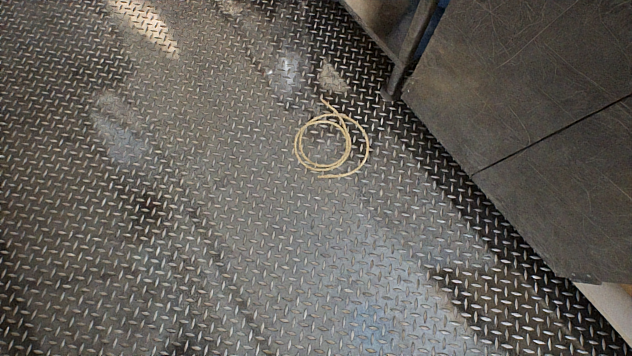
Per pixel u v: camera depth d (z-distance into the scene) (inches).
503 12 16.48
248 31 37.79
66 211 30.70
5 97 34.86
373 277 28.64
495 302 27.93
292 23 38.16
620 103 14.23
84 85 35.37
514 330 27.22
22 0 39.37
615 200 17.17
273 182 31.60
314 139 33.12
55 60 36.45
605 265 20.44
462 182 31.55
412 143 32.94
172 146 32.92
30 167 32.20
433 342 26.92
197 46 37.09
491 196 26.89
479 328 27.26
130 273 28.80
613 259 19.61
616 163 15.95
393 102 34.54
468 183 31.51
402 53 27.57
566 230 21.57
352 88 35.14
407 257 29.20
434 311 27.70
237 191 31.31
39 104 34.58
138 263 29.09
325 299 28.04
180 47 37.05
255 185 31.50
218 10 38.86
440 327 27.29
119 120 33.93
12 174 31.96
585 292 24.85
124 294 28.23
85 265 29.06
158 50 36.92
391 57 29.20
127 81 35.54
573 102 16.01
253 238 29.81
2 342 27.04
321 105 34.44
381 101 34.59
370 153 32.59
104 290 28.35
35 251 29.49
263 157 32.48
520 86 18.12
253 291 28.27
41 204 30.94
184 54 36.73
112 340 27.05
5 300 28.13
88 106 34.49
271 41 37.29
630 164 15.39
